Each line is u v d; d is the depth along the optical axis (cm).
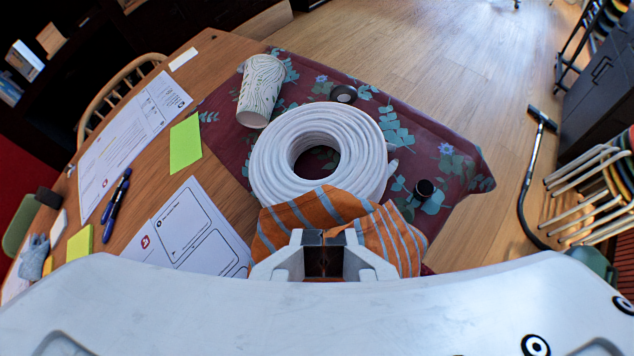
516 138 98.2
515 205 83.4
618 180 32.4
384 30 167.3
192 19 131.9
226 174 33.9
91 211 38.4
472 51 137.5
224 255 27.7
